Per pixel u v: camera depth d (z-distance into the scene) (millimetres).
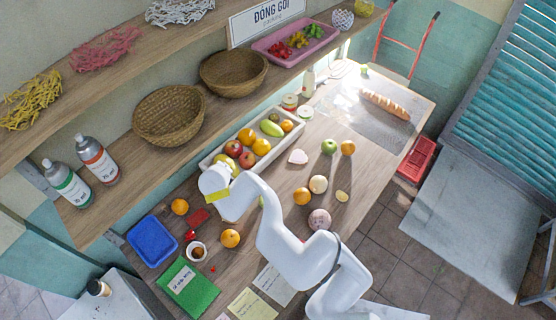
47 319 1423
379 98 1417
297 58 932
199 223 1046
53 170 517
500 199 1900
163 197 1124
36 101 419
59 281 773
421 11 1744
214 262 964
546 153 1586
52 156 617
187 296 875
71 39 508
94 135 704
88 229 598
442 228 1847
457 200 1947
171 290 886
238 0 622
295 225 1052
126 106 746
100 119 694
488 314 1446
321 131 1336
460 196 1961
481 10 1422
